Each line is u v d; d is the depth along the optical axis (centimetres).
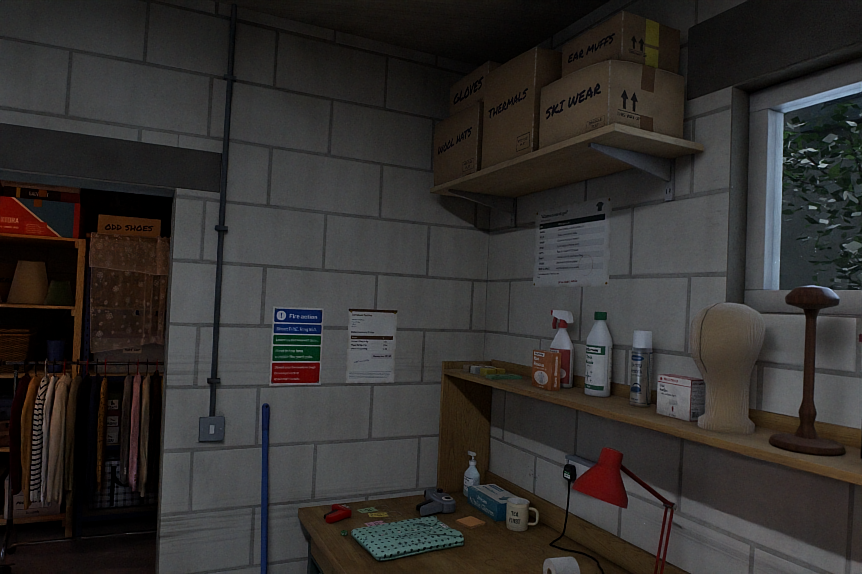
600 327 184.2
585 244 204.5
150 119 202.5
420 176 247.5
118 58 198.1
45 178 194.8
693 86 166.0
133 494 413.9
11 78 184.5
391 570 171.1
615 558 181.8
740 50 152.8
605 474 140.3
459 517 217.0
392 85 241.9
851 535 123.5
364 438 237.3
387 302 241.3
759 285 152.6
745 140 156.8
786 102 147.9
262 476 213.7
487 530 205.4
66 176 191.5
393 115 242.1
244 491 216.7
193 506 208.9
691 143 158.5
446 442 244.0
